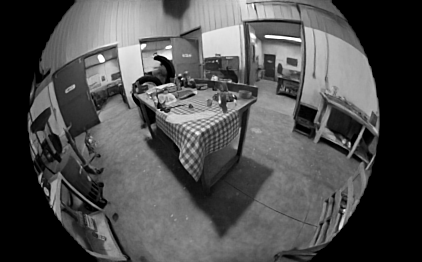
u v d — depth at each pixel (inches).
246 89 35.25
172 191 39.68
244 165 49.60
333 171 26.12
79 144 63.44
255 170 45.86
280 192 32.45
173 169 50.51
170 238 20.98
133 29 91.60
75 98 65.94
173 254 14.84
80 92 70.29
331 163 31.30
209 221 27.85
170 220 27.85
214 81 44.15
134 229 20.91
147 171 48.69
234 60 95.16
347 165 20.30
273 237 16.18
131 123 96.50
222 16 84.86
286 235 14.35
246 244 17.18
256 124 80.88
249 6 59.02
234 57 93.52
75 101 67.01
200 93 40.10
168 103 32.29
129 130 84.99
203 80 48.47
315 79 52.76
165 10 104.38
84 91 74.82
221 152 50.56
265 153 54.24
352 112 19.13
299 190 29.38
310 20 26.95
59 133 49.61
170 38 134.65
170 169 50.49
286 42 187.32
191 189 40.72
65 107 54.75
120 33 81.78
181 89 47.65
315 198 21.36
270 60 255.00
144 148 64.50
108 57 200.25
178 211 31.60
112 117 116.34
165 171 49.31
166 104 31.63
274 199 30.61
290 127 72.24
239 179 43.08
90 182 24.47
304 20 31.98
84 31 37.69
